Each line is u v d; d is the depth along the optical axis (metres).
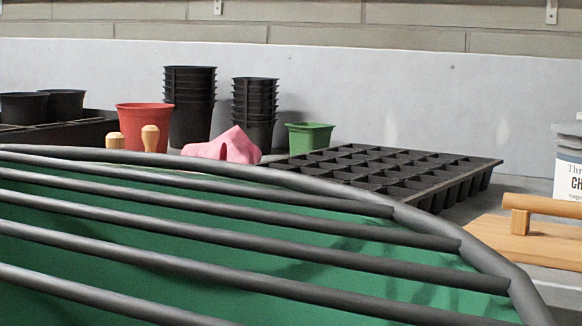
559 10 1.566
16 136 1.548
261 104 1.746
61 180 0.479
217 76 1.954
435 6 1.696
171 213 0.575
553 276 0.918
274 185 0.524
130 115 1.633
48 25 2.273
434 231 0.389
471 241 0.352
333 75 1.797
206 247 0.563
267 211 0.410
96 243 0.338
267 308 0.535
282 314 0.525
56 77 2.229
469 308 0.344
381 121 1.754
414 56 1.695
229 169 0.543
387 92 1.737
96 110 2.024
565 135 1.186
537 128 1.584
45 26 2.280
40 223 0.606
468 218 1.213
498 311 0.306
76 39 2.172
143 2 2.087
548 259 0.952
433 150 1.703
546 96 1.566
